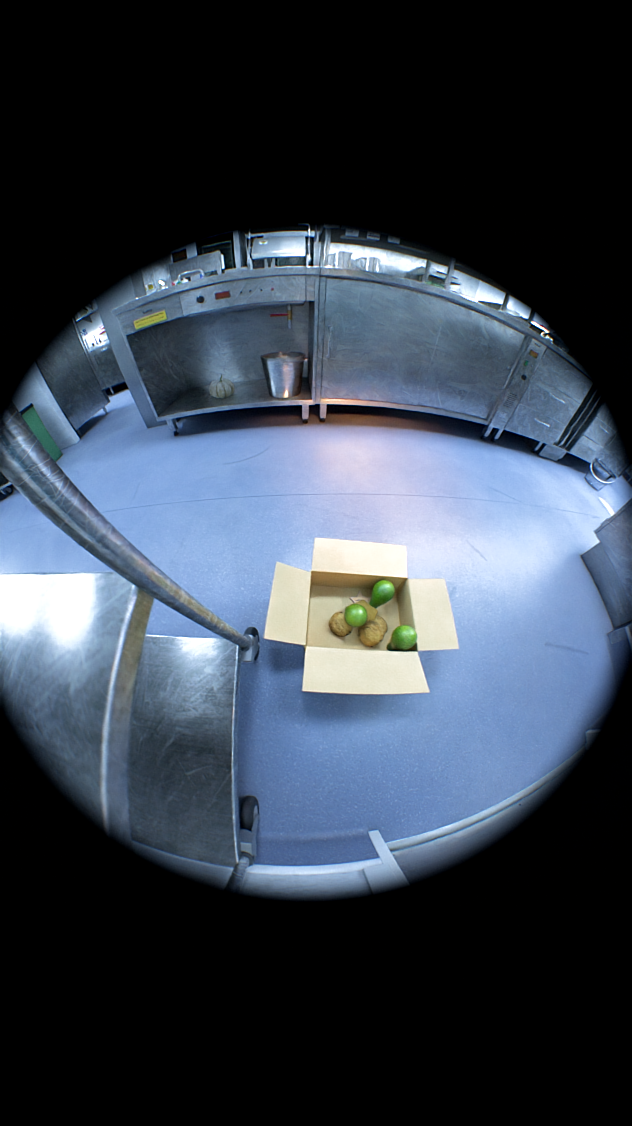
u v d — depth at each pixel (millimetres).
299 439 1226
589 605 639
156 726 334
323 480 1011
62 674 111
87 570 745
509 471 1162
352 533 839
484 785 372
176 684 382
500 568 755
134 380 1102
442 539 829
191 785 281
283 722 508
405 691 421
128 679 131
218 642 432
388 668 471
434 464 1123
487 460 1208
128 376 1063
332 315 766
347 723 505
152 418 1391
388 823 353
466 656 585
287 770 442
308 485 990
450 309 662
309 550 796
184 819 241
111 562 120
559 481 1192
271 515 888
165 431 1384
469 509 932
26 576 156
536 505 990
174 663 404
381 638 579
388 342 870
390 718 507
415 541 821
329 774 436
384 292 643
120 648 130
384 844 284
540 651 566
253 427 1327
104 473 1137
